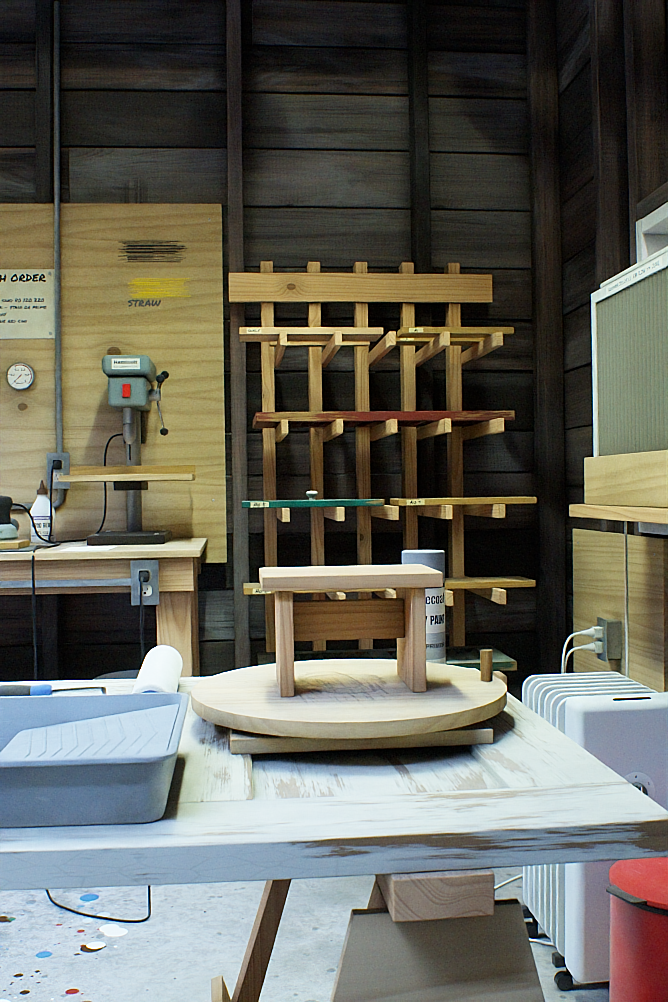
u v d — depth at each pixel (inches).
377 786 40.12
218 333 125.26
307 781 40.96
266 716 43.43
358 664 56.02
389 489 131.65
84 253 123.54
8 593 99.56
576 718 73.53
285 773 42.17
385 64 130.77
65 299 123.41
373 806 36.22
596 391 90.43
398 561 131.90
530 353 133.15
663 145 97.45
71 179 127.15
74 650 128.07
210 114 128.72
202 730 48.19
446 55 131.56
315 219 130.19
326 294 123.23
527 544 133.51
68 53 126.85
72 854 32.19
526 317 133.08
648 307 79.15
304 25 129.65
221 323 125.28
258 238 129.48
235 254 125.43
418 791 39.35
